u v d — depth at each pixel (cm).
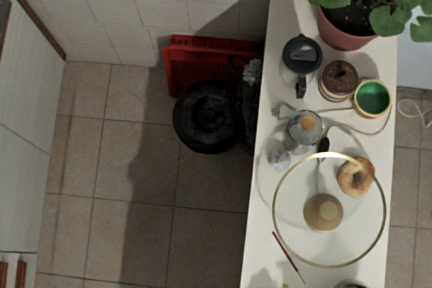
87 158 233.6
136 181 232.0
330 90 139.0
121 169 232.8
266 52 148.4
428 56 195.7
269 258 139.5
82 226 228.9
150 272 225.7
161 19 188.9
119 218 229.4
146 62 234.2
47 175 232.5
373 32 135.2
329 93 140.5
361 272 138.8
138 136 235.1
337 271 138.9
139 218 229.4
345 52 148.4
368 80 139.5
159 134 235.2
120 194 231.1
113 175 232.4
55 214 229.7
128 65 240.3
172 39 200.5
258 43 202.0
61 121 236.3
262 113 145.7
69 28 203.5
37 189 211.1
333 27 132.2
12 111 179.2
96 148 234.3
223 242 227.7
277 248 139.9
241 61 205.3
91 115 236.7
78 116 236.8
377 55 148.2
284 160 139.3
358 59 148.1
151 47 216.3
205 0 171.5
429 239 227.4
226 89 209.0
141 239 228.0
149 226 228.9
